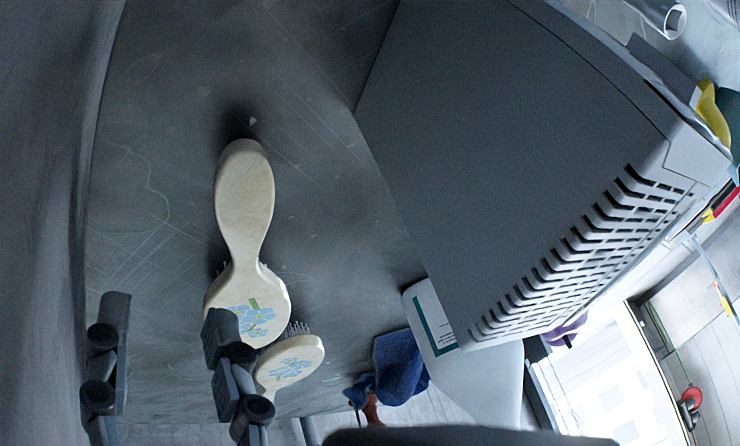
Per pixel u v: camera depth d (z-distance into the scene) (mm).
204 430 1505
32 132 86
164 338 382
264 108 213
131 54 160
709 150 83
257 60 188
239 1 159
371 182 287
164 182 231
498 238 130
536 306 131
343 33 189
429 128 164
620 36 224
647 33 224
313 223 305
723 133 240
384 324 501
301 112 222
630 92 80
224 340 149
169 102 190
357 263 368
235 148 192
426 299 413
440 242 160
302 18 176
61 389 193
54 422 149
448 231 155
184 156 221
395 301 456
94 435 91
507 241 127
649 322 5595
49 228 145
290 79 203
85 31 120
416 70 170
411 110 176
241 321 322
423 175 170
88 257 258
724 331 4290
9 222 77
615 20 211
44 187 121
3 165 65
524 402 2671
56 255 175
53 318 172
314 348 409
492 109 130
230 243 240
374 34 193
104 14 151
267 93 205
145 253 275
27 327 105
